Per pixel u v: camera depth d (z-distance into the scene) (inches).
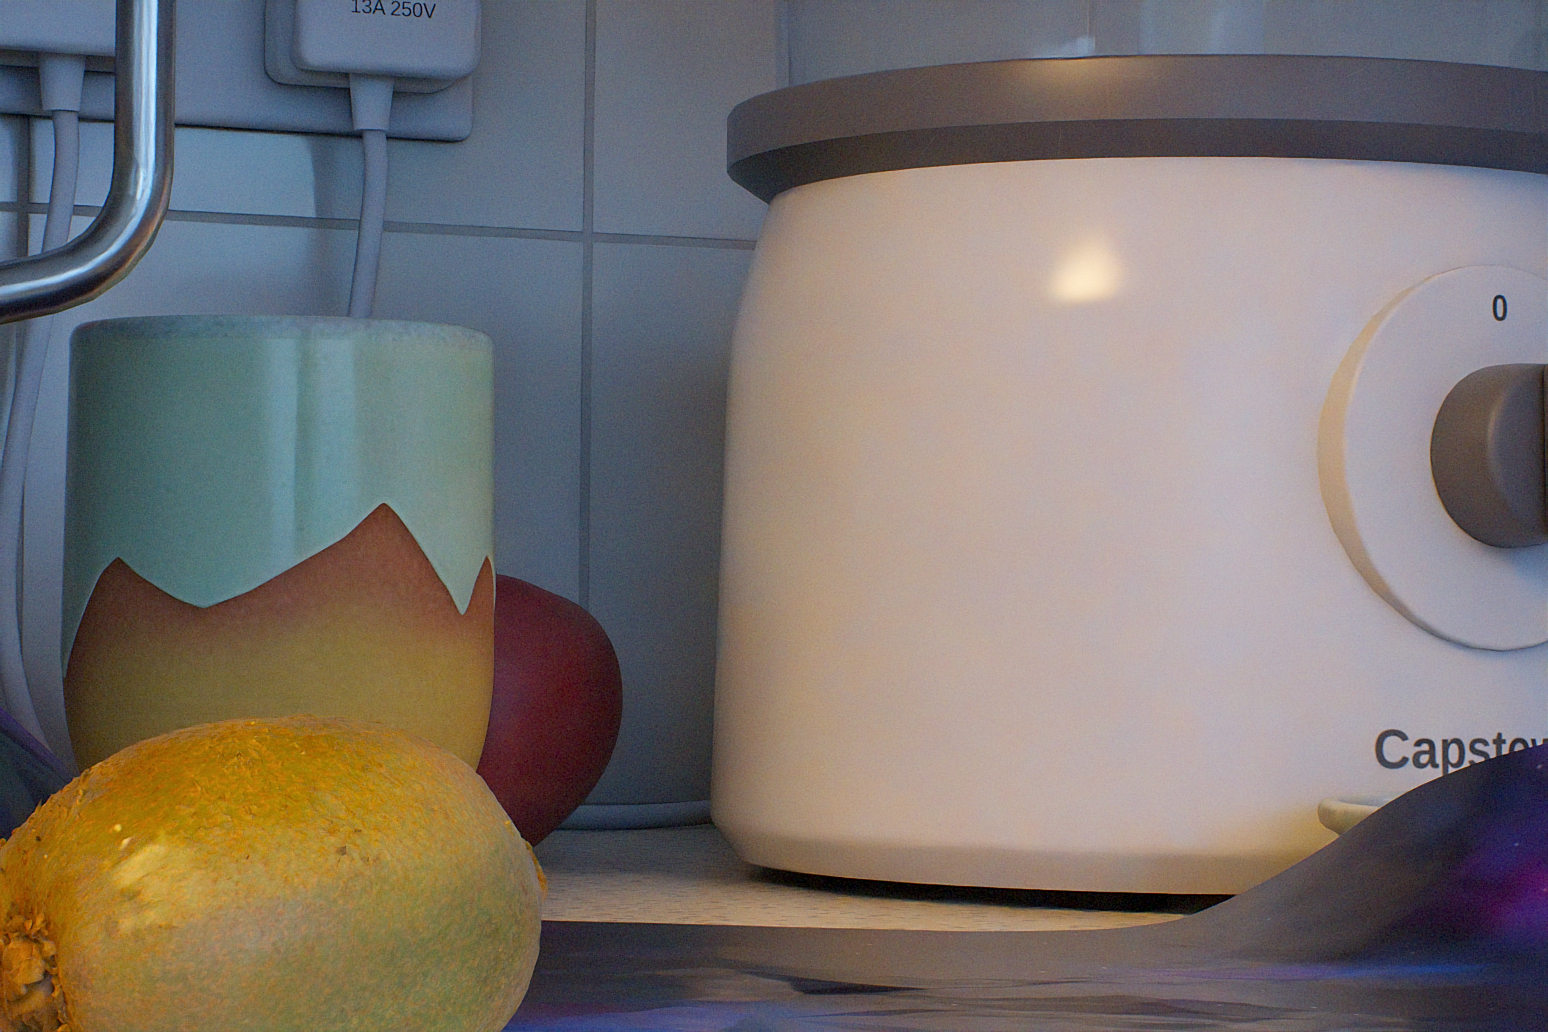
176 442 28.41
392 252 39.77
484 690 29.57
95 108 38.17
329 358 28.41
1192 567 27.83
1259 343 27.88
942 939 25.40
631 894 29.44
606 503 40.71
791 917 27.41
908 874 28.79
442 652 28.95
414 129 39.53
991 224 28.61
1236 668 27.78
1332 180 28.23
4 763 22.59
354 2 38.05
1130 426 27.97
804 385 29.65
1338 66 27.93
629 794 40.79
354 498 28.45
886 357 28.92
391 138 39.78
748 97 41.43
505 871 15.08
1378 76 27.99
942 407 28.56
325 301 39.47
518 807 32.22
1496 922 23.95
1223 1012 20.91
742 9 41.42
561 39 40.56
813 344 29.57
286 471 28.31
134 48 24.76
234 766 14.73
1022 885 28.29
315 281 39.43
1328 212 28.15
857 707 28.96
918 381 28.72
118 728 28.67
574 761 32.48
